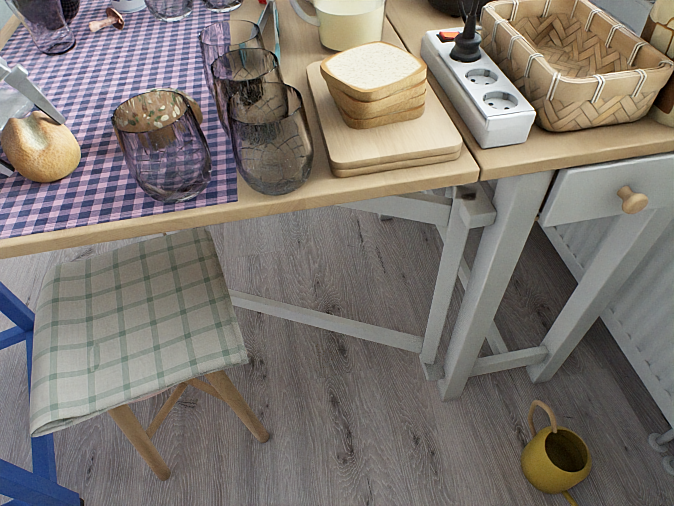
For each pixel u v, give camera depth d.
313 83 0.577
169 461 1.011
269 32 0.735
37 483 0.821
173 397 0.926
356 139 0.494
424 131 0.497
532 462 0.904
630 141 0.503
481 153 0.501
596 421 1.024
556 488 0.891
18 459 1.028
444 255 0.713
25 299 1.332
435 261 1.354
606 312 1.016
